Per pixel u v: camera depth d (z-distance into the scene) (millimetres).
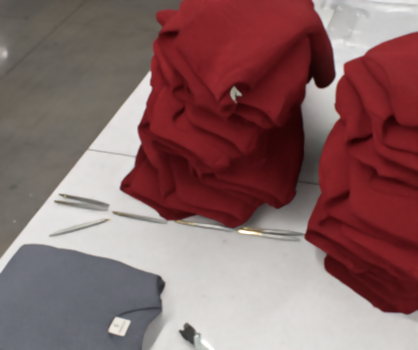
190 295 1356
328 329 1269
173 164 1553
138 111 1894
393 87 1204
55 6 4734
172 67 1494
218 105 1348
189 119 1396
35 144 3444
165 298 1354
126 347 1221
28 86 3901
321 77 1724
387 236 1195
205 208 1473
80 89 3839
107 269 1367
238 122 1382
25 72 4031
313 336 1258
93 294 1317
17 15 4657
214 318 1306
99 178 1670
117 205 1586
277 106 1355
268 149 1476
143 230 1513
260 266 1405
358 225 1220
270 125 1362
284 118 1363
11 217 3015
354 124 1244
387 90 1221
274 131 1504
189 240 1479
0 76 4012
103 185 1647
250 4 1438
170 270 1413
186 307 1332
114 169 1694
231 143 1395
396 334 1250
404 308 1269
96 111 3650
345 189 1253
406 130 1193
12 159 3356
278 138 1497
